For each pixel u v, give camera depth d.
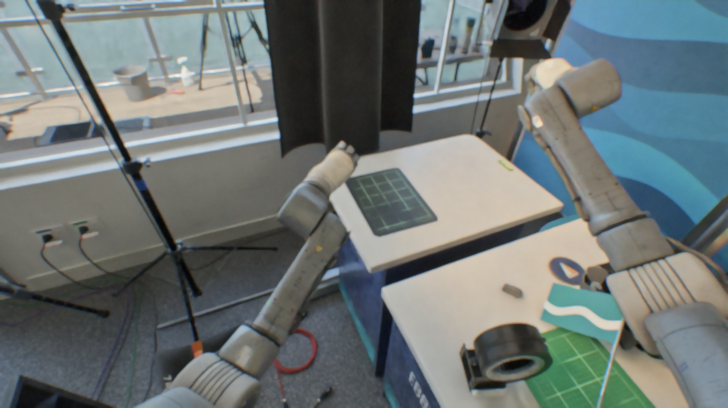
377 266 0.932
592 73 0.528
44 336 1.538
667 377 0.726
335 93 1.383
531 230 2.104
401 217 1.070
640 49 1.365
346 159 0.759
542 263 0.947
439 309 0.834
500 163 1.307
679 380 0.301
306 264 0.610
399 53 1.552
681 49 1.248
